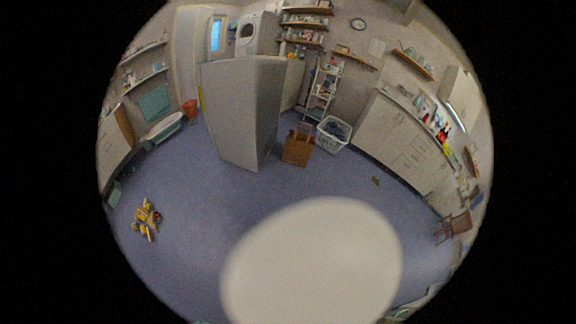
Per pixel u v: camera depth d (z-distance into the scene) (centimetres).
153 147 73.4
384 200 99.4
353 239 13.4
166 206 47.2
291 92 162.7
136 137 45.1
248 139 67.2
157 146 77.3
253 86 42.8
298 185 96.4
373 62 98.8
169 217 43.2
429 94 66.5
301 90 187.5
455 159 41.9
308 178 103.4
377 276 7.8
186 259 29.3
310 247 12.2
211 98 50.4
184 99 113.9
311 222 15.2
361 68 114.6
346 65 123.5
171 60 48.9
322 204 18.1
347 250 12.0
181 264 23.8
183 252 31.9
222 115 58.0
